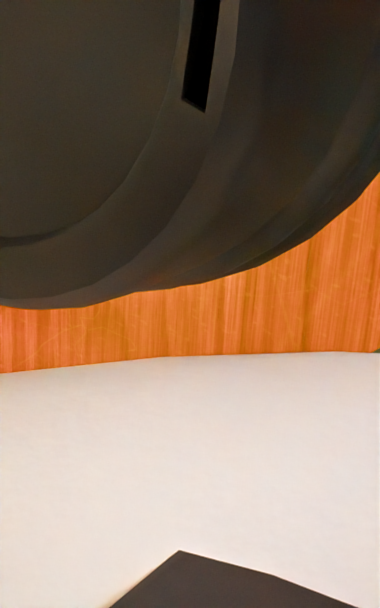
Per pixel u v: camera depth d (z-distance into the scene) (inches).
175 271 3.47
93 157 3.32
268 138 3.01
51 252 3.45
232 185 3.07
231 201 3.13
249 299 8.99
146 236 3.21
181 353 9.59
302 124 3.09
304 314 8.77
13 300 3.66
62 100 3.31
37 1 3.22
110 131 3.25
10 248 3.56
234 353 9.29
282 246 3.69
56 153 3.40
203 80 5.17
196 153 3.00
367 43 3.08
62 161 3.40
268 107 2.93
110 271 3.35
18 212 3.59
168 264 3.31
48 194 3.49
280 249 3.71
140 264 3.30
